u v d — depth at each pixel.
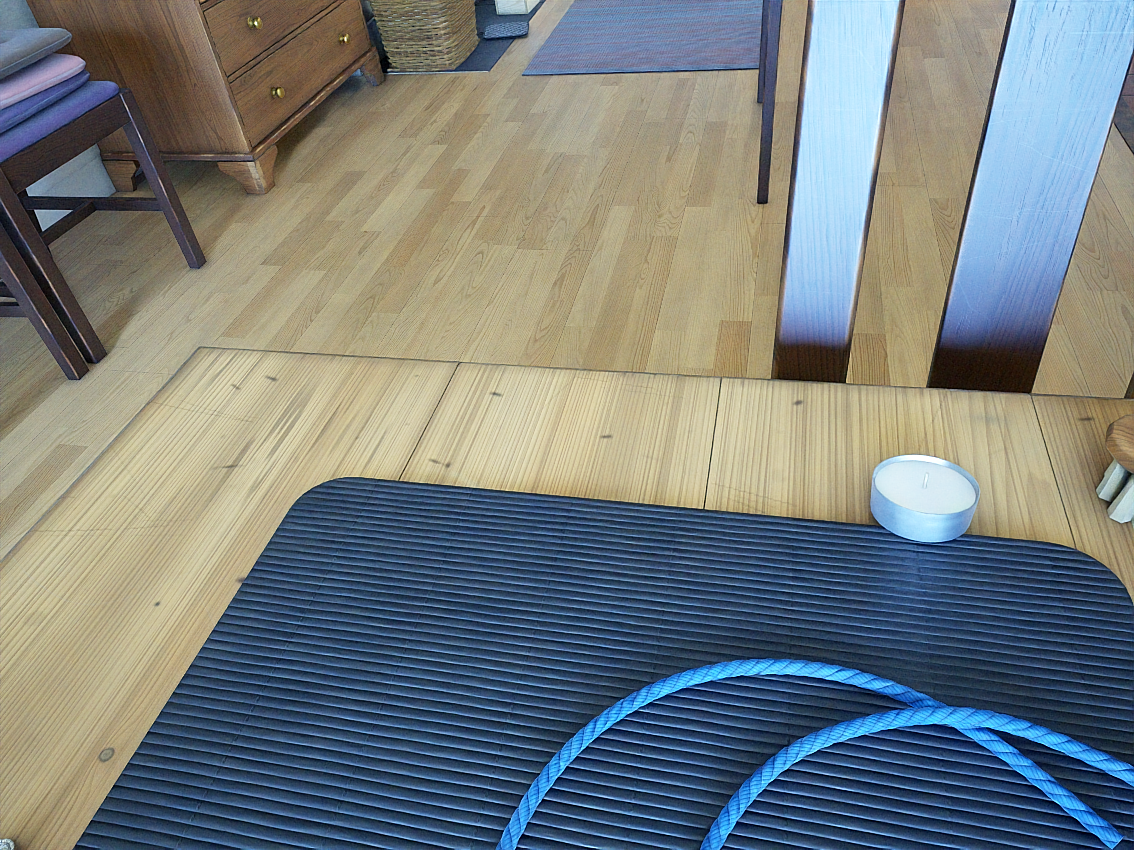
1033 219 0.418
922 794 0.254
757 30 3.166
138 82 2.354
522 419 0.410
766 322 1.756
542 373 0.437
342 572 0.342
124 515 0.386
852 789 0.257
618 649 0.302
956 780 0.256
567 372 0.435
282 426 0.424
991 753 0.261
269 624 0.326
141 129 1.951
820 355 0.475
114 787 0.281
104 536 0.377
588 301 1.885
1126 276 1.752
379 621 0.322
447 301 1.943
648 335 1.763
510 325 1.842
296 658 0.313
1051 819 0.246
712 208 2.158
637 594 0.319
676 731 0.276
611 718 0.277
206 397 0.450
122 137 2.486
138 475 0.407
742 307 1.807
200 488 0.395
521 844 0.254
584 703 0.287
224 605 0.340
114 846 0.267
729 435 0.387
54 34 1.756
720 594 0.316
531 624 0.314
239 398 0.446
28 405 1.787
